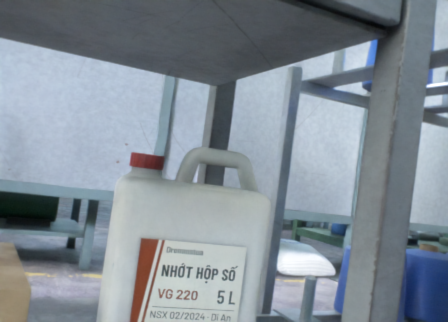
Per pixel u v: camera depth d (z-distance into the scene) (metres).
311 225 4.495
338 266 2.662
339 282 1.012
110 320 0.518
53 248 2.106
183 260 0.534
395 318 0.468
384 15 0.450
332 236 2.479
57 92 1.630
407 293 1.038
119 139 1.729
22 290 0.417
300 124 2.071
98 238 2.531
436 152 2.445
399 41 0.465
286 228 4.540
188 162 0.592
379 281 0.457
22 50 1.577
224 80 0.799
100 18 0.542
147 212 0.526
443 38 2.436
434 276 1.017
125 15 0.518
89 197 1.679
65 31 0.619
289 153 0.968
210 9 0.464
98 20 0.550
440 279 1.016
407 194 0.469
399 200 0.464
